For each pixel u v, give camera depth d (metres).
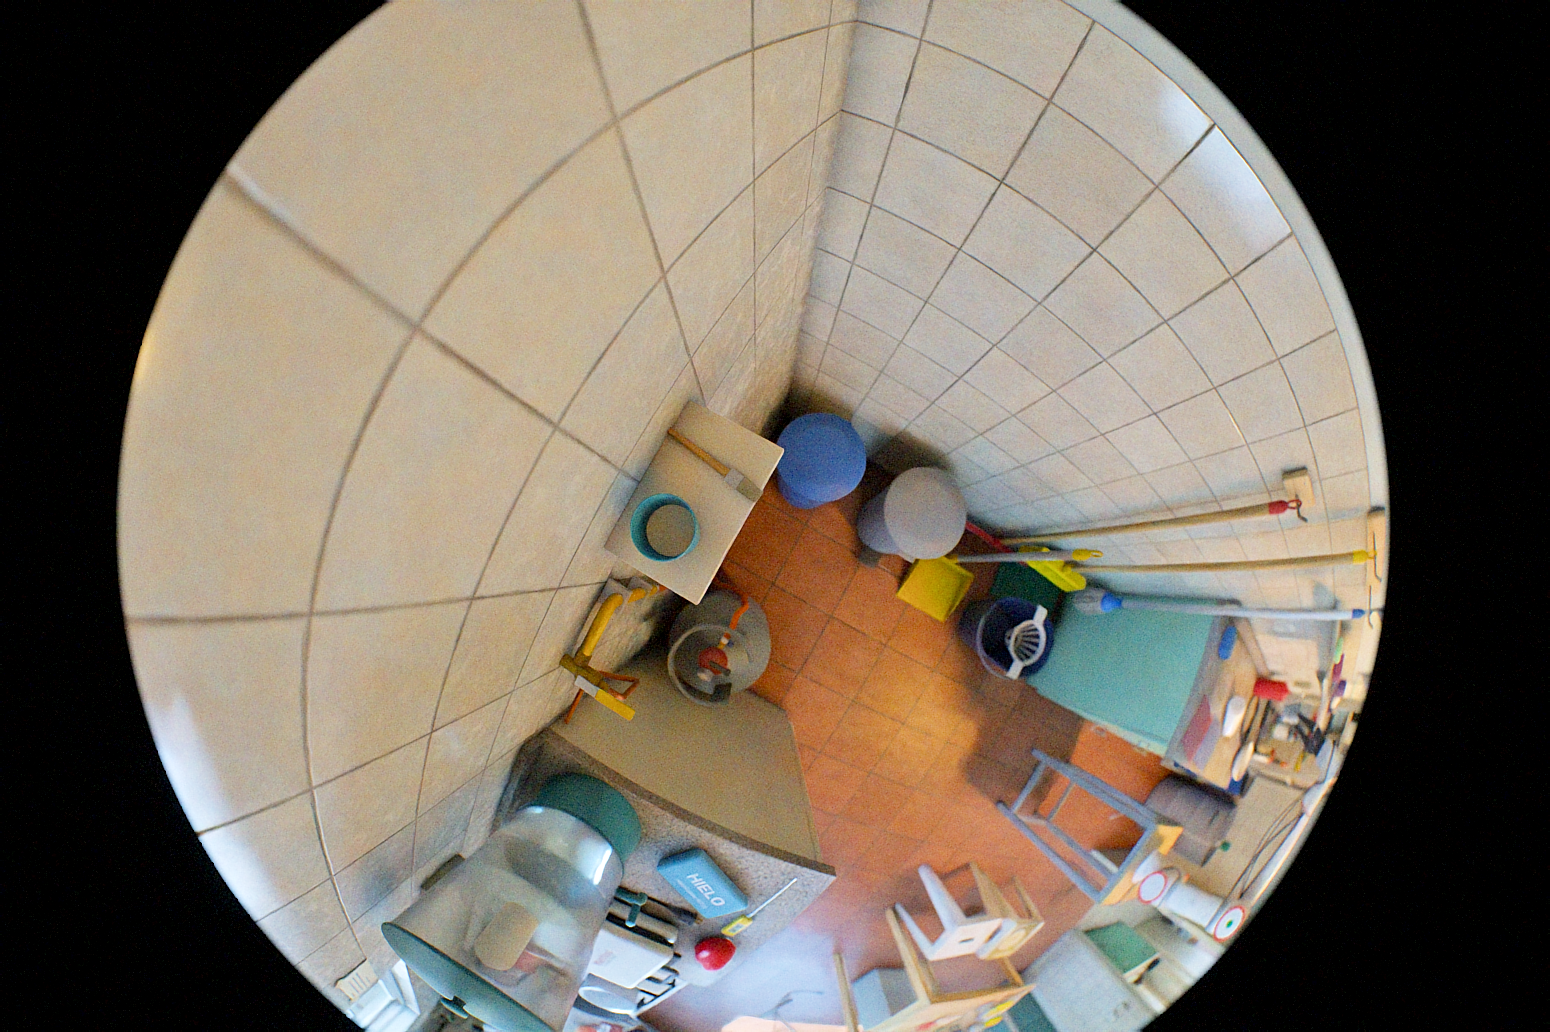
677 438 0.478
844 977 1.039
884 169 0.374
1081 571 0.996
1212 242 0.122
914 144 0.310
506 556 0.278
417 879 0.230
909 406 0.961
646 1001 0.482
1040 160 0.227
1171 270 0.209
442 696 0.248
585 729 0.646
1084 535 0.854
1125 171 0.154
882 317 0.700
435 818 0.271
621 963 0.394
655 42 0.090
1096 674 1.007
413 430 0.141
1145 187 0.149
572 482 0.328
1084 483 0.739
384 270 0.082
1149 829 0.514
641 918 0.475
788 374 1.091
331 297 0.065
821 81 0.225
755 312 0.531
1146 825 0.538
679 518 0.447
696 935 0.501
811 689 1.403
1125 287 0.292
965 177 0.318
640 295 0.264
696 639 1.023
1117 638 0.984
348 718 0.137
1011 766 1.349
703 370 0.481
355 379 0.095
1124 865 0.504
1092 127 0.136
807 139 0.303
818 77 0.216
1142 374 0.383
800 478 1.083
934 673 1.401
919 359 0.759
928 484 1.035
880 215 0.462
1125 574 0.927
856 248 0.558
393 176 0.056
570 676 0.593
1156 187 0.136
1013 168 0.262
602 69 0.088
